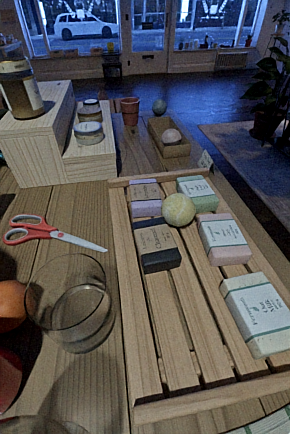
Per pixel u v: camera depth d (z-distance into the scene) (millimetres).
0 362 194
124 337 261
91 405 216
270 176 1915
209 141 2460
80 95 4008
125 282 292
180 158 571
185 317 257
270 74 2097
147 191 394
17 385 216
